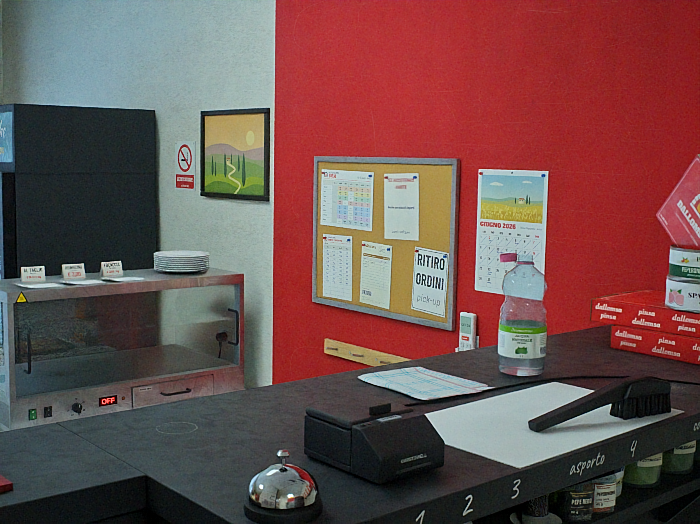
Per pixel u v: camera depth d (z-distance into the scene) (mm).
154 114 3868
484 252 2583
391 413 1185
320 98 3099
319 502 1019
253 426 1347
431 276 2733
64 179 3641
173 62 3822
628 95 2206
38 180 3573
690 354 1817
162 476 1130
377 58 2873
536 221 2438
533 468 1188
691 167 1859
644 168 2186
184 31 3741
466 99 2603
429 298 2745
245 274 3505
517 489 1170
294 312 3282
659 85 2142
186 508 1064
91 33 4394
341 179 3022
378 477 1104
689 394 1572
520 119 2461
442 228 2690
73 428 1319
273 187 3334
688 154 2097
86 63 4453
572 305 2368
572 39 2318
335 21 3017
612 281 2272
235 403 1470
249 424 1357
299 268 3244
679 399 1538
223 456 1210
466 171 2619
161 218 3975
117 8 4176
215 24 3563
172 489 1088
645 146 2180
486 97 2546
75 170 3667
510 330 1677
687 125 2094
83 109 3664
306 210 3194
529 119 2438
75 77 4557
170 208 3910
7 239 3517
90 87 4434
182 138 3801
